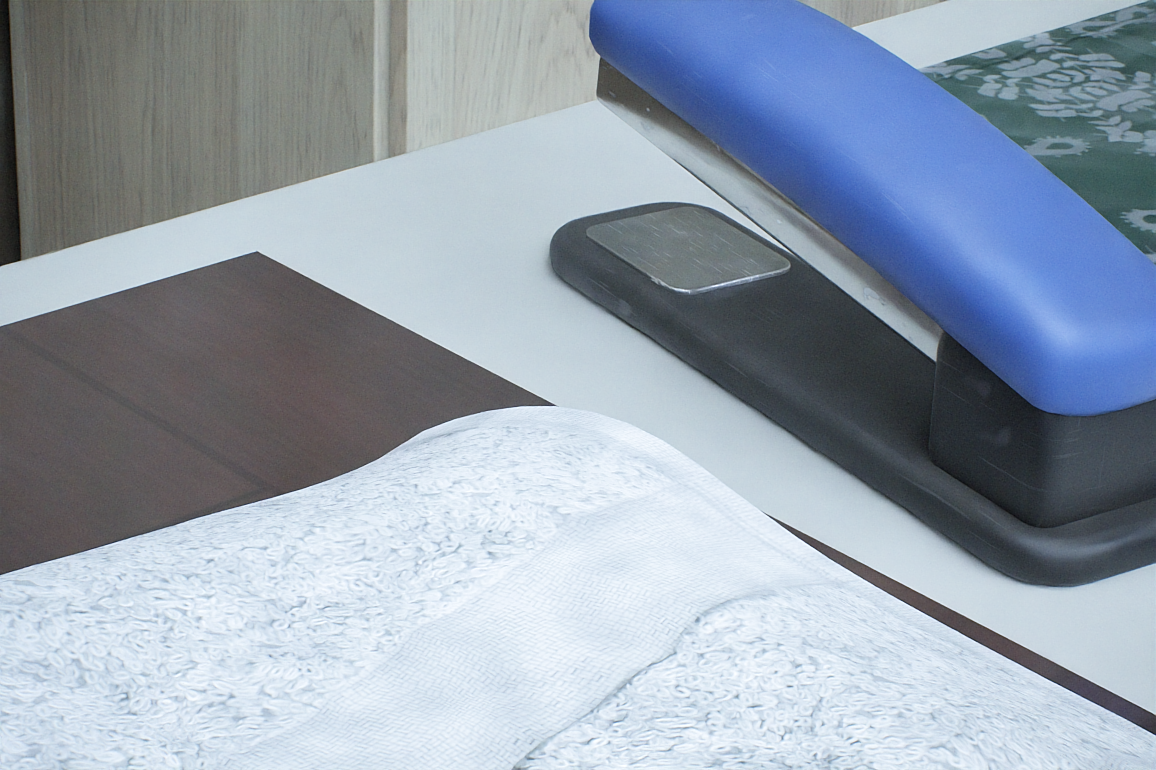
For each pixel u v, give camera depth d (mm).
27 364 517
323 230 584
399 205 597
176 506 472
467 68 1885
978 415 471
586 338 543
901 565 470
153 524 467
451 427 450
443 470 419
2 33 2183
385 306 552
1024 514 467
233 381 514
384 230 585
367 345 529
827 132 490
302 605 380
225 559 390
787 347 523
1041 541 463
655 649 373
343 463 488
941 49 694
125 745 349
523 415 443
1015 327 456
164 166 2062
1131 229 597
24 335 528
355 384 515
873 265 482
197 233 580
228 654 369
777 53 510
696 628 378
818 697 364
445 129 1889
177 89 2025
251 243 577
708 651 373
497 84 1907
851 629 388
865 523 483
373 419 503
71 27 2104
